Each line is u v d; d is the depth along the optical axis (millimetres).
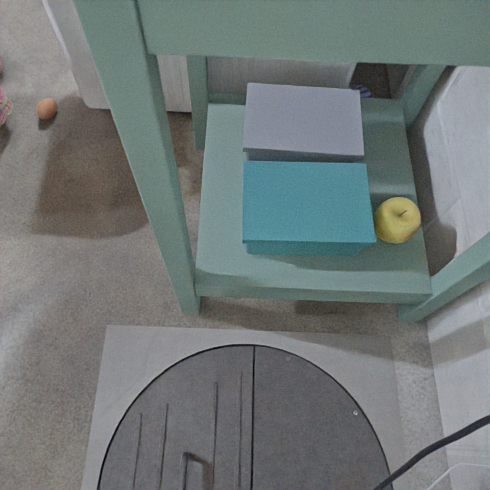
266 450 753
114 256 901
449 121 782
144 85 302
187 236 580
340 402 788
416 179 916
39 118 1050
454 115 764
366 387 799
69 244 911
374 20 256
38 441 753
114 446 753
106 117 1054
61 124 1043
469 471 675
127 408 780
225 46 277
